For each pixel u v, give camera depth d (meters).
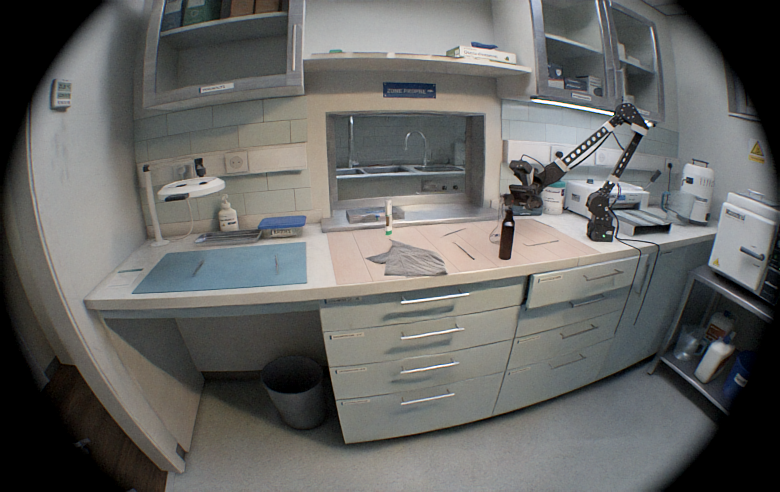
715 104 1.258
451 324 1.015
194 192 0.770
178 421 1.095
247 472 1.025
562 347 1.195
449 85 1.303
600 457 1.000
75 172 0.700
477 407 1.218
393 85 1.258
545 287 1.003
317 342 1.582
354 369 1.005
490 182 1.501
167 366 1.176
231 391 1.515
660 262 1.182
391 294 0.931
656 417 1.120
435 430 1.319
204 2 0.760
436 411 1.171
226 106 1.146
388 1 1.111
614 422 1.181
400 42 1.195
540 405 1.403
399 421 1.152
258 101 1.169
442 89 1.305
